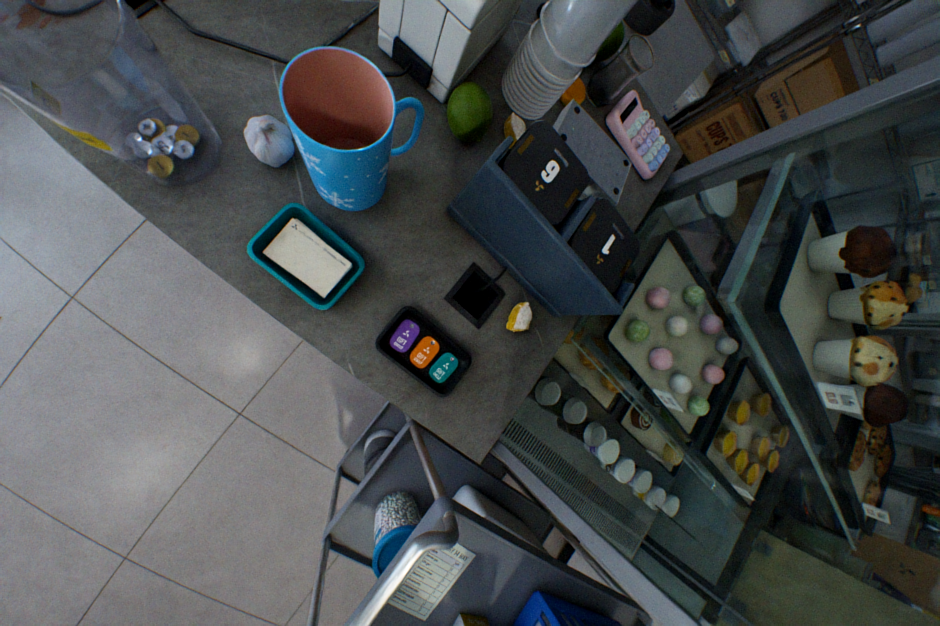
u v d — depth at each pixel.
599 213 0.292
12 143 0.738
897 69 1.020
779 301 0.272
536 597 0.469
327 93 0.229
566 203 0.276
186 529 0.966
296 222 0.279
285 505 1.089
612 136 0.444
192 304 0.967
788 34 1.163
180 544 0.958
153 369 0.927
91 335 0.857
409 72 0.310
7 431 0.761
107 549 0.870
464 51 0.264
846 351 0.305
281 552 1.085
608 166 0.395
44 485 0.801
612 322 0.457
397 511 0.659
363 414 1.190
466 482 0.818
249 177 0.274
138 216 0.897
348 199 0.277
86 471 0.852
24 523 0.773
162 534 0.937
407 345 0.328
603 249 0.294
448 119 0.321
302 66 0.190
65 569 0.816
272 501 1.072
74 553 0.830
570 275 0.289
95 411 0.864
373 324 0.322
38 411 0.798
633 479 0.748
